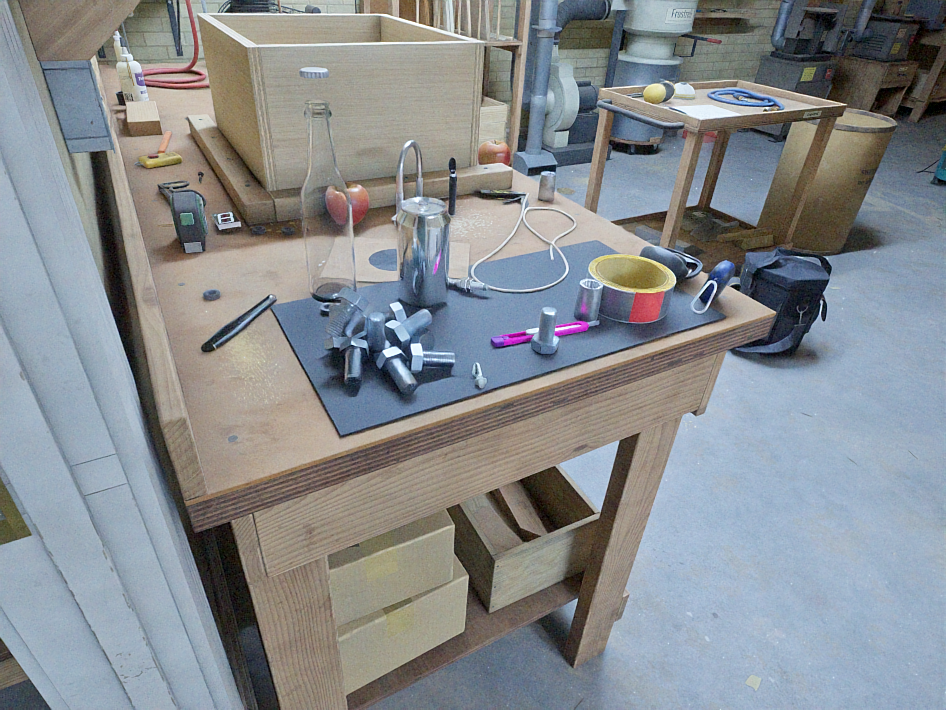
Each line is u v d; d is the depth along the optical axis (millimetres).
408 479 651
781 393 2123
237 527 565
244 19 1206
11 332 338
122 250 1320
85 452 397
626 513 1003
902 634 1373
